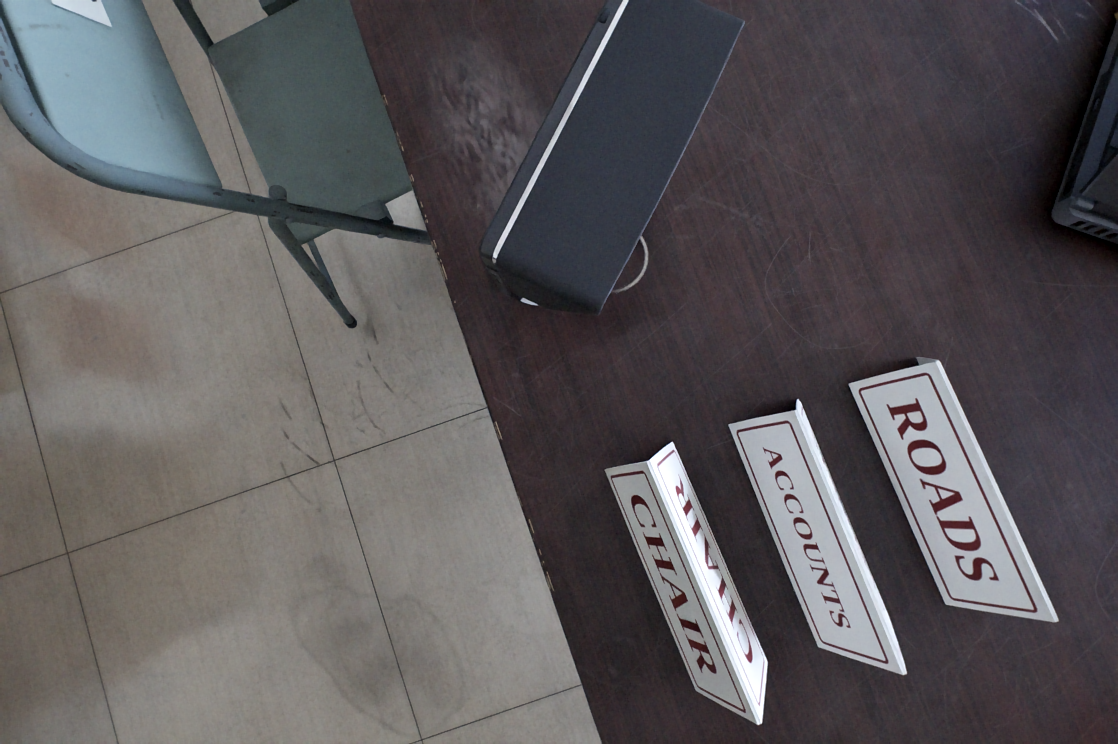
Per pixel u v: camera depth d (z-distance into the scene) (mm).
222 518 1238
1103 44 496
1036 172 488
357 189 861
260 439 1249
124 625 1225
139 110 571
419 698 1193
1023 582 398
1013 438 471
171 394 1264
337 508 1231
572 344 489
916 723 455
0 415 1272
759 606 466
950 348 478
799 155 496
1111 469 466
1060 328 477
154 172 555
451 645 1200
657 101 323
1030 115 493
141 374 1270
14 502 1255
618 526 475
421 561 1216
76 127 507
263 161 875
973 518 416
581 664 467
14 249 1304
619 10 331
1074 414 471
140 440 1258
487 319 493
